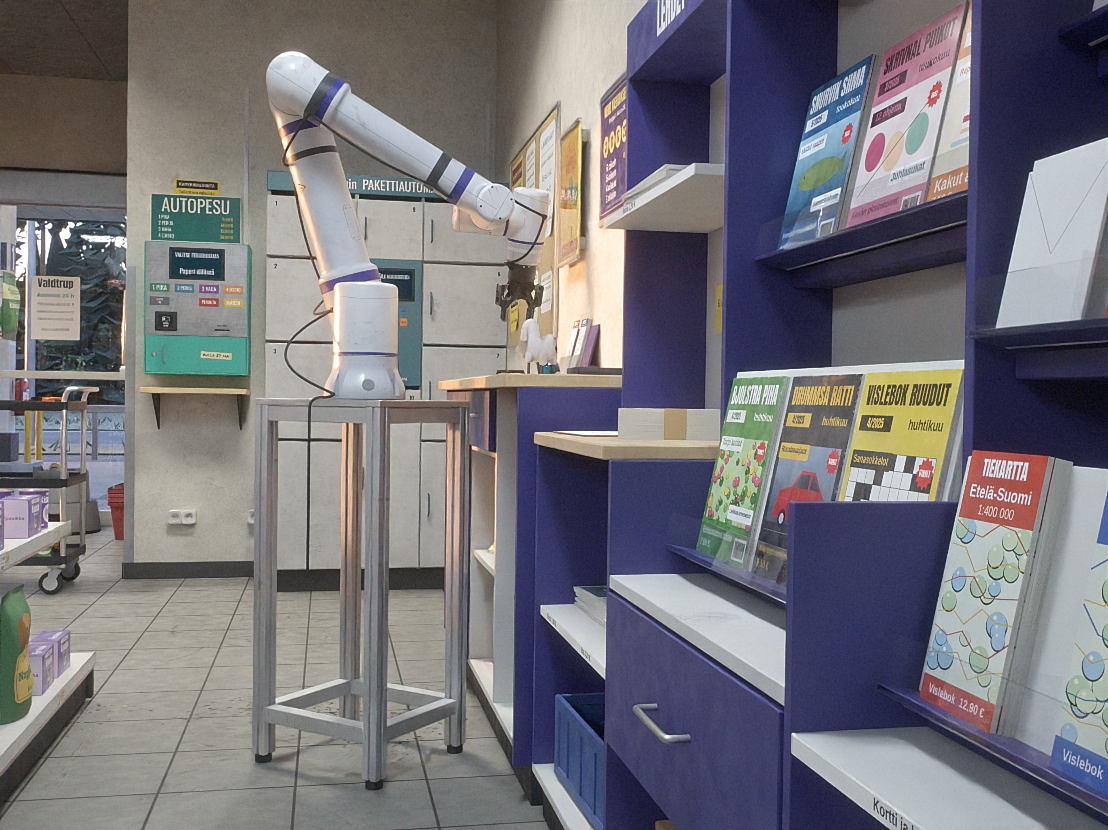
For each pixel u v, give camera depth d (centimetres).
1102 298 97.6
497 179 563.9
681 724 140.0
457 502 281.4
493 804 248.5
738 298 180.8
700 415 200.6
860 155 161.0
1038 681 92.6
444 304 519.0
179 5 541.0
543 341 285.1
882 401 130.1
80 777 262.0
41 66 713.6
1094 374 99.2
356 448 299.8
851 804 109.4
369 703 256.5
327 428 509.6
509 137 527.7
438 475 519.9
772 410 161.2
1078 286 97.8
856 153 160.8
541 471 238.8
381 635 257.0
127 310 538.8
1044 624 93.5
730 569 154.2
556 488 239.5
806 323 183.2
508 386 245.1
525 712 247.1
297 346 506.4
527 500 246.2
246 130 546.5
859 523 109.0
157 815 239.1
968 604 100.3
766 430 161.7
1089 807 86.4
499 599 290.6
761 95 180.9
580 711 232.5
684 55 223.5
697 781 133.8
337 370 272.8
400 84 562.4
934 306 153.3
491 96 571.6
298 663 376.2
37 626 429.3
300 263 505.9
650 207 213.1
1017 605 93.7
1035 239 105.7
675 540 179.5
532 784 247.7
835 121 169.0
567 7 401.4
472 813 242.9
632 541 178.1
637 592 161.9
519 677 246.6
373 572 255.0
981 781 94.7
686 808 137.7
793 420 154.5
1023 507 95.8
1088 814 86.5
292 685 347.7
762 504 159.0
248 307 531.5
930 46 145.7
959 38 138.9
